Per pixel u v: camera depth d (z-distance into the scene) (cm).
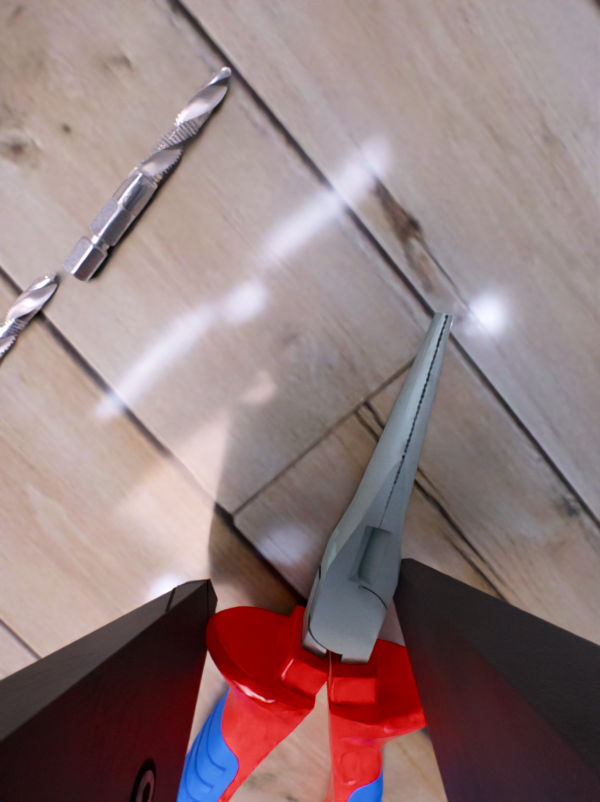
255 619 9.3
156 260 8.8
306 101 8.2
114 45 8.1
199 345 9.1
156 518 9.8
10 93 8.3
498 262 8.6
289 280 8.8
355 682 7.9
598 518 9.5
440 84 8.1
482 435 9.3
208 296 8.9
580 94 8.0
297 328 9.0
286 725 7.9
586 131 8.1
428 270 8.7
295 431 9.4
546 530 9.6
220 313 9.0
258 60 8.1
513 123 8.2
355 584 7.8
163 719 6.0
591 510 9.5
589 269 8.6
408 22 7.9
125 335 9.1
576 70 8.0
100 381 9.3
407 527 9.7
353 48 8.0
